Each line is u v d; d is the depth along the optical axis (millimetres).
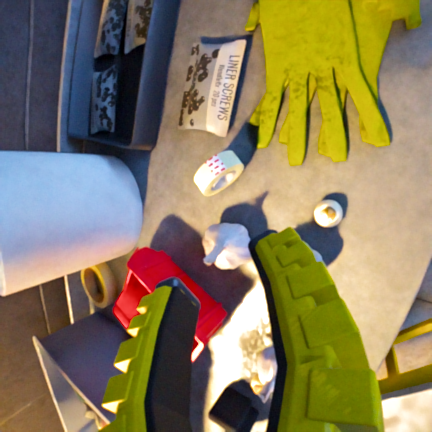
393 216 192
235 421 270
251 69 235
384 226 197
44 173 240
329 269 229
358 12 170
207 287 315
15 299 396
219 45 232
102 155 352
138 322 82
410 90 167
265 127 234
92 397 290
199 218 302
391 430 276
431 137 165
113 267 428
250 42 230
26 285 239
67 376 303
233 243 236
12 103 323
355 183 204
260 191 254
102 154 363
